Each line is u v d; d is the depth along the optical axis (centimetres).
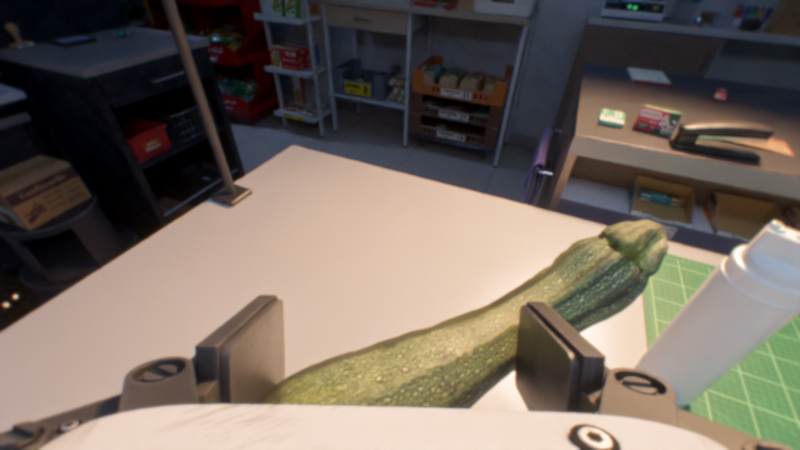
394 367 10.8
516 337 12.6
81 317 53.3
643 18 178.1
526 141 266.2
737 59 194.6
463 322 12.6
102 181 148.7
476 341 12.0
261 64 273.1
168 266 61.7
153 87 129.2
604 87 97.3
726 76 200.5
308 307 55.9
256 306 10.6
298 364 48.6
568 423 5.1
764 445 6.3
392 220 73.5
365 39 269.1
